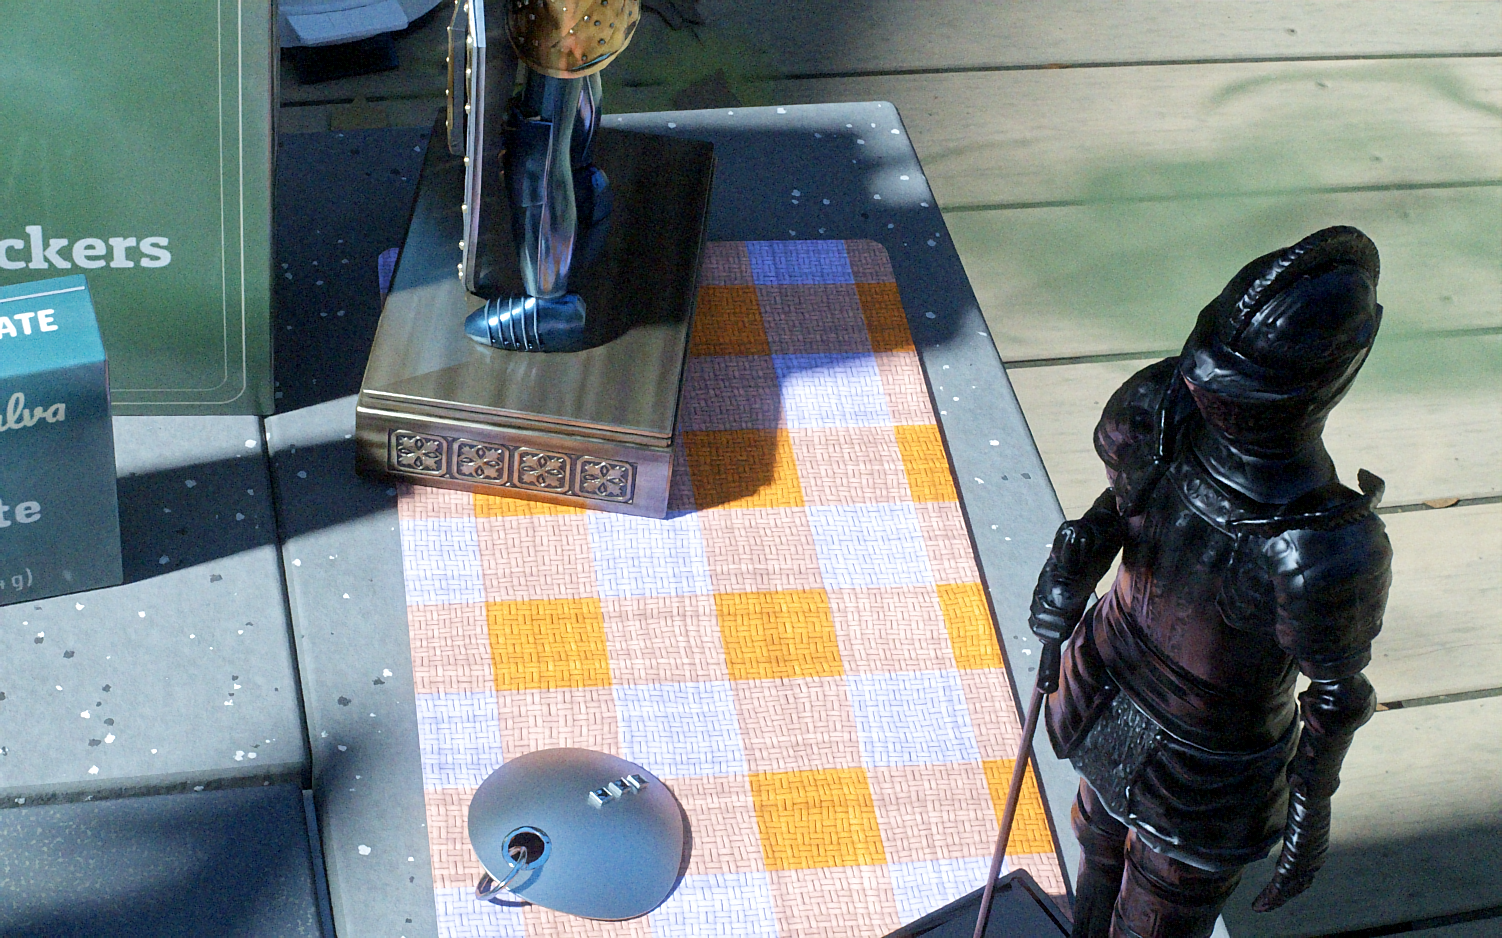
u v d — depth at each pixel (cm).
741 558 67.2
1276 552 43.7
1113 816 51.8
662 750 62.7
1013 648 66.4
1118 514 48.1
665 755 62.6
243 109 62.2
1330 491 44.1
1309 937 138.3
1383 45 196.0
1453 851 142.9
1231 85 189.7
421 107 178.1
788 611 66.1
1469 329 173.8
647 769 62.2
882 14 191.1
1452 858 142.6
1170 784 47.6
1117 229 176.8
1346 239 42.1
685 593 66.2
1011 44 190.3
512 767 61.4
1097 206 178.2
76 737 61.3
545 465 66.8
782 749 63.1
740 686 64.3
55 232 64.0
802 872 60.6
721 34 187.4
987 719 64.4
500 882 58.2
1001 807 62.5
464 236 64.1
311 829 61.4
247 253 65.3
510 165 64.0
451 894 59.2
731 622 65.7
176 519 66.4
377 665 63.9
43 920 57.8
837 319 73.8
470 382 66.3
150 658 63.2
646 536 67.4
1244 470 44.0
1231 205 180.0
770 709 63.9
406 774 61.7
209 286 65.9
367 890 59.3
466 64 64.6
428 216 70.5
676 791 61.9
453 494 67.7
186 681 62.9
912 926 57.8
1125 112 186.1
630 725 63.1
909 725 64.0
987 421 72.0
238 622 64.3
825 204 77.6
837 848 61.2
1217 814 47.6
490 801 60.4
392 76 180.2
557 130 63.5
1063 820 62.8
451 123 62.8
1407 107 190.7
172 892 58.7
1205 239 177.1
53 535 62.7
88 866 59.0
